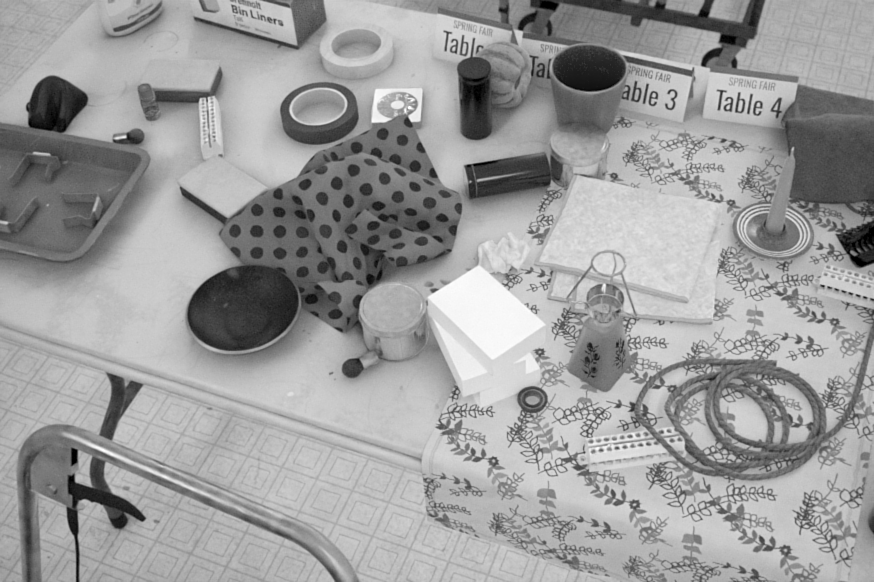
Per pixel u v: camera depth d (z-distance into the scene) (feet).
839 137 4.546
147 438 6.989
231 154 5.072
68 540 6.534
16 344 7.552
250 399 4.172
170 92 5.292
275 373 4.234
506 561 6.313
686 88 4.992
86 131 5.237
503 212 4.739
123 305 4.500
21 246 4.614
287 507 6.615
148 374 4.332
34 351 7.503
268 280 4.476
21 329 4.478
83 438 3.552
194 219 4.806
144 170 4.889
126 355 4.328
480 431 4.012
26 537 3.854
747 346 4.202
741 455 3.889
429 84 5.332
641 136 5.010
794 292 4.365
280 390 4.180
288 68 5.472
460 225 4.701
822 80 8.966
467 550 6.371
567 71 5.020
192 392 4.276
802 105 5.091
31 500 3.792
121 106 5.347
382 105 5.181
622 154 4.937
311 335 4.348
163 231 4.768
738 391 4.069
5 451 6.974
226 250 4.674
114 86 5.454
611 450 3.841
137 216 4.837
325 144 5.084
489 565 6.302
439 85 5.323
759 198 4.716
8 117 5.341
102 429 6.186
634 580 4.029
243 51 5.584
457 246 4.622
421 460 4.013
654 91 5.055
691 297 4.354
